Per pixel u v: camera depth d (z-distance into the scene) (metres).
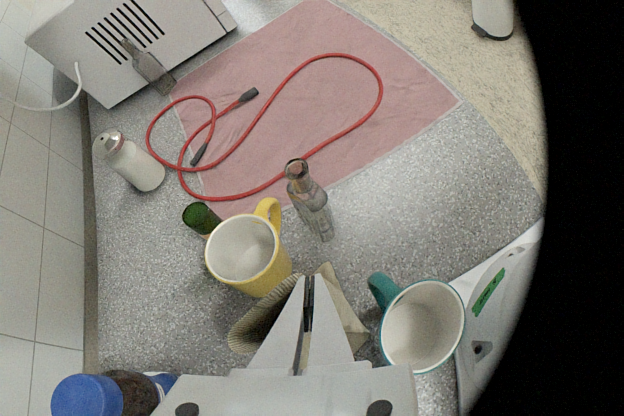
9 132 0.613
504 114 0.344
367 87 0.301
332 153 0.318
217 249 0.323
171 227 0.471
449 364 0.089
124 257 0.507
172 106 0.614
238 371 0.078
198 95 0.562
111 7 0.566
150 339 0.385
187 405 0.060
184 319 0.368
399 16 0.859
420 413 0.085
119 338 0.421
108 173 0.655
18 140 0.619
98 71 0.680
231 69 0.534
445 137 0.186
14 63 0.771
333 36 0.374
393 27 0.886
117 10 0.569
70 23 0.601
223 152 0.465
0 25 0.838
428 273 0.159
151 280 0.443
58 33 0.620
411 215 0.202
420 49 0.743
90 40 0.625
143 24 0.584
